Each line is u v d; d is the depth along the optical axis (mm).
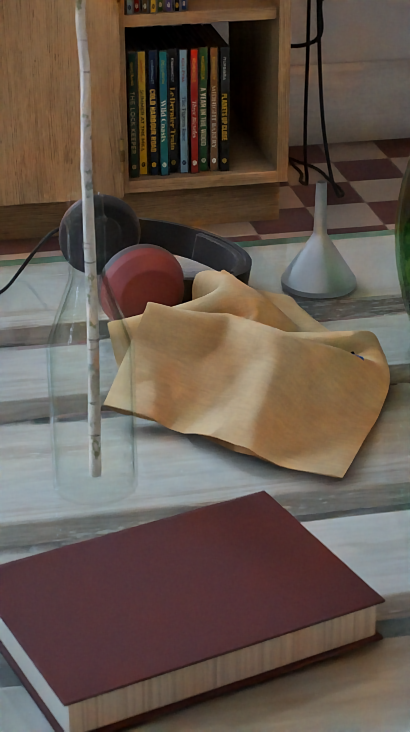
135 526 1058
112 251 1507
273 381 1221
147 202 2441
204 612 971
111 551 1031
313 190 2614
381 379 1290
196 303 1331
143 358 1264
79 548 1035
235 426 1202
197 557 1025
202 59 2331
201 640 945
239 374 1243
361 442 1215
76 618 965
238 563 1018
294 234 2441
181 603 979
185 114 2358
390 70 2796
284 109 2366
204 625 959
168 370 1262
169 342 1265
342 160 2747
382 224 2478
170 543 1040
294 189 2619
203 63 2334
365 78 2791
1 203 2318
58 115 2278
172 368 1263
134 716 926
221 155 2393
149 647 939
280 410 1216
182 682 934
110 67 2263
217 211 2470
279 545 1037
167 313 1255
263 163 2438
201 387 1257
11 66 2234
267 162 2442
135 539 1044
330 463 1187
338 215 2513
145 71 2322
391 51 2793
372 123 2827
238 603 979
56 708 919
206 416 1235
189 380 1261
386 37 2780
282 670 964
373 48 2784
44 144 2293
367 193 2602
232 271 1435
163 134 2360
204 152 2394
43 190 2323
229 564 1017
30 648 939
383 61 2793
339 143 2829
